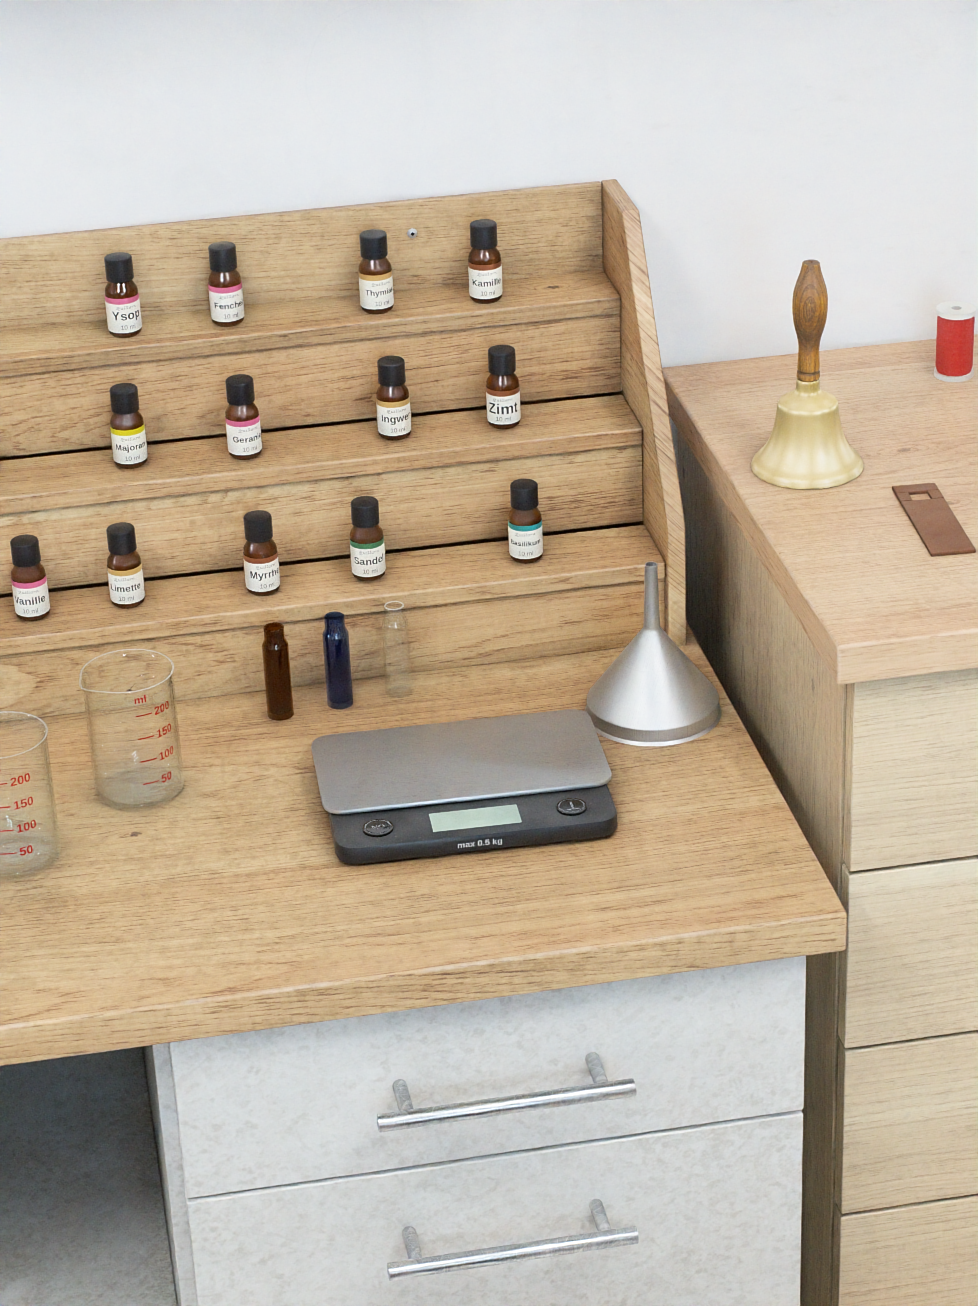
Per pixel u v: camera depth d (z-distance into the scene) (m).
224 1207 1.895
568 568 2.155
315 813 1.989
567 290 2.221
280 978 1.812
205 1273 1.917
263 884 1.911
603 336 2.222
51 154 2.161
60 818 1.996
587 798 1.960
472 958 1.824
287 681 2.097
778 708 2.118
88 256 2.178
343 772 1.994
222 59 2.152
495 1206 1.936
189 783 2.032
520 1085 1.894
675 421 2.277
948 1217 2.139
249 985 1.806
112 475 2.141
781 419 2.102
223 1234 1.905
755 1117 1.946
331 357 2.189
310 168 2.203
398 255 2.223
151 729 2.104
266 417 2.202
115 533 2.096
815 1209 2.189
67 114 2.150
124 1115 2.290
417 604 2.136
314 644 2.140
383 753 2.015
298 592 2.136
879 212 2.305
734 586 2.210
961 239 2.329
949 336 2.248
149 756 2.050
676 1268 1.989
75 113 2.150
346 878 1.913
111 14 2.122
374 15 2.158
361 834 1.930
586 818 1.937
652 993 1.879
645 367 2.154
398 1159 1.903
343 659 2.102
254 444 2.152
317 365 2.190
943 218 2.317
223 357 2.173
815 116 2.258
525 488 2.138
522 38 2.186
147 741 2.088
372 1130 1.889
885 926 2.007
